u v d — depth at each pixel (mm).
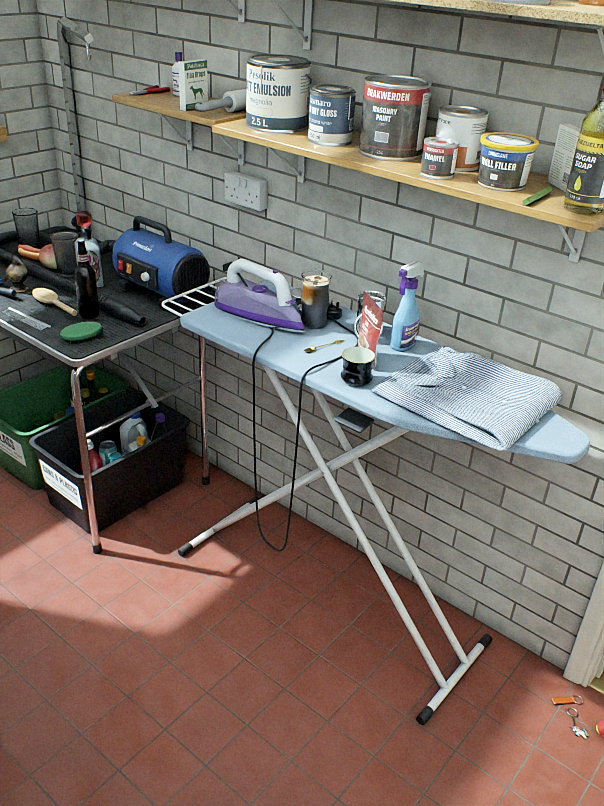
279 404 2563
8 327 2206
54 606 2322
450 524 2271
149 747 1945
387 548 2495
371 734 2006
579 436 1637
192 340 2735
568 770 1946
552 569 2090
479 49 1662
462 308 1949
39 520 2645
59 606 2323
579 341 1778
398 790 1880
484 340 1944
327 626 2307
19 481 2818
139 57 2348
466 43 1675
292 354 1886
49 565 2466
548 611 2158
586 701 2125
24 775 1866
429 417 1653
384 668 2186
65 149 2780
